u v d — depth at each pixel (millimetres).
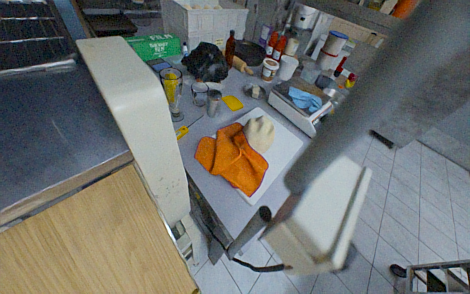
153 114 268
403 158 2284
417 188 1954
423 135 2572
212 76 870
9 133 218
